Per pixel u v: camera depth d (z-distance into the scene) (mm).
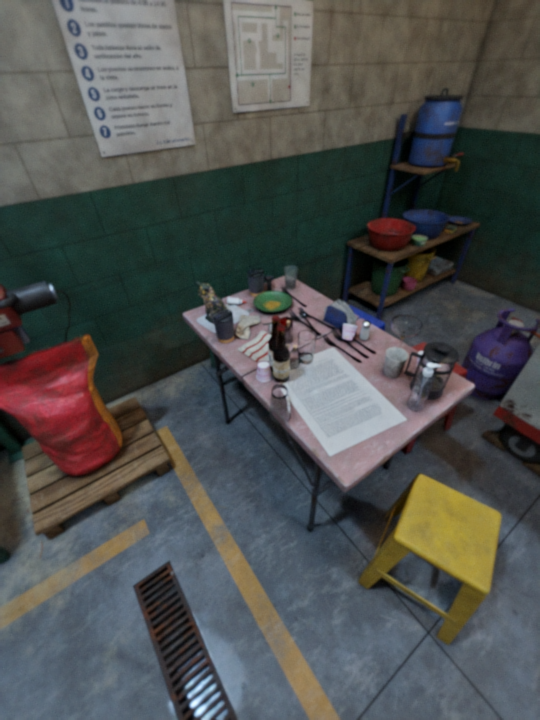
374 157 2332
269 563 1400
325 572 1369
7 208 1335
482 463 1724
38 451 1738
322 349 1339
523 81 2271
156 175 1587
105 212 1544
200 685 1211
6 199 1319
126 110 1387
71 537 1502
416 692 1099
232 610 1281
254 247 2139
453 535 1045
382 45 1916
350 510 1559
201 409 2056
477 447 1798
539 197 2452
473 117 2583
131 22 1257
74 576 1383
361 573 1362
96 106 1325
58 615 1284
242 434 1905
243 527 1514
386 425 1044
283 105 1760
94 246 1592
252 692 1110
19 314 1168
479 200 2781
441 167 2325
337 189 2289
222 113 1612
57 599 1324
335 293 2898
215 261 2026
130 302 1847
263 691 1111
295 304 1604
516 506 1552
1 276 1442
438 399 1121
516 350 1799
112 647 1207
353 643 1197
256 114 1708
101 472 1635
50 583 1366
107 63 1278
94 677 1148
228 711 1078
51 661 1183
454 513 1097
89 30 1204
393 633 1215
